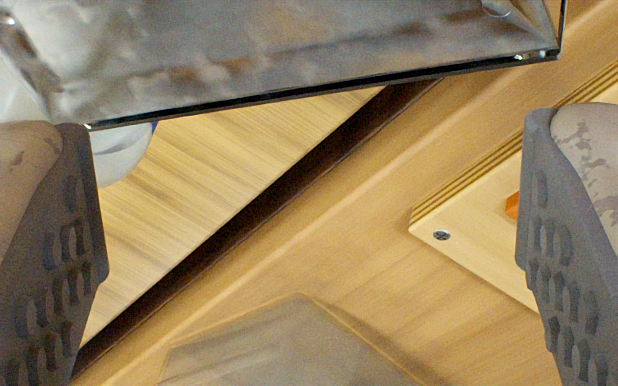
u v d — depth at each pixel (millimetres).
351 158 413
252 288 452
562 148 88
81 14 204
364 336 461
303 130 374
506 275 390
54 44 211
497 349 448
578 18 315
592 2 312
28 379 77
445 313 437
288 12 193
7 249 78
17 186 84
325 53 198
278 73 205
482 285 418
